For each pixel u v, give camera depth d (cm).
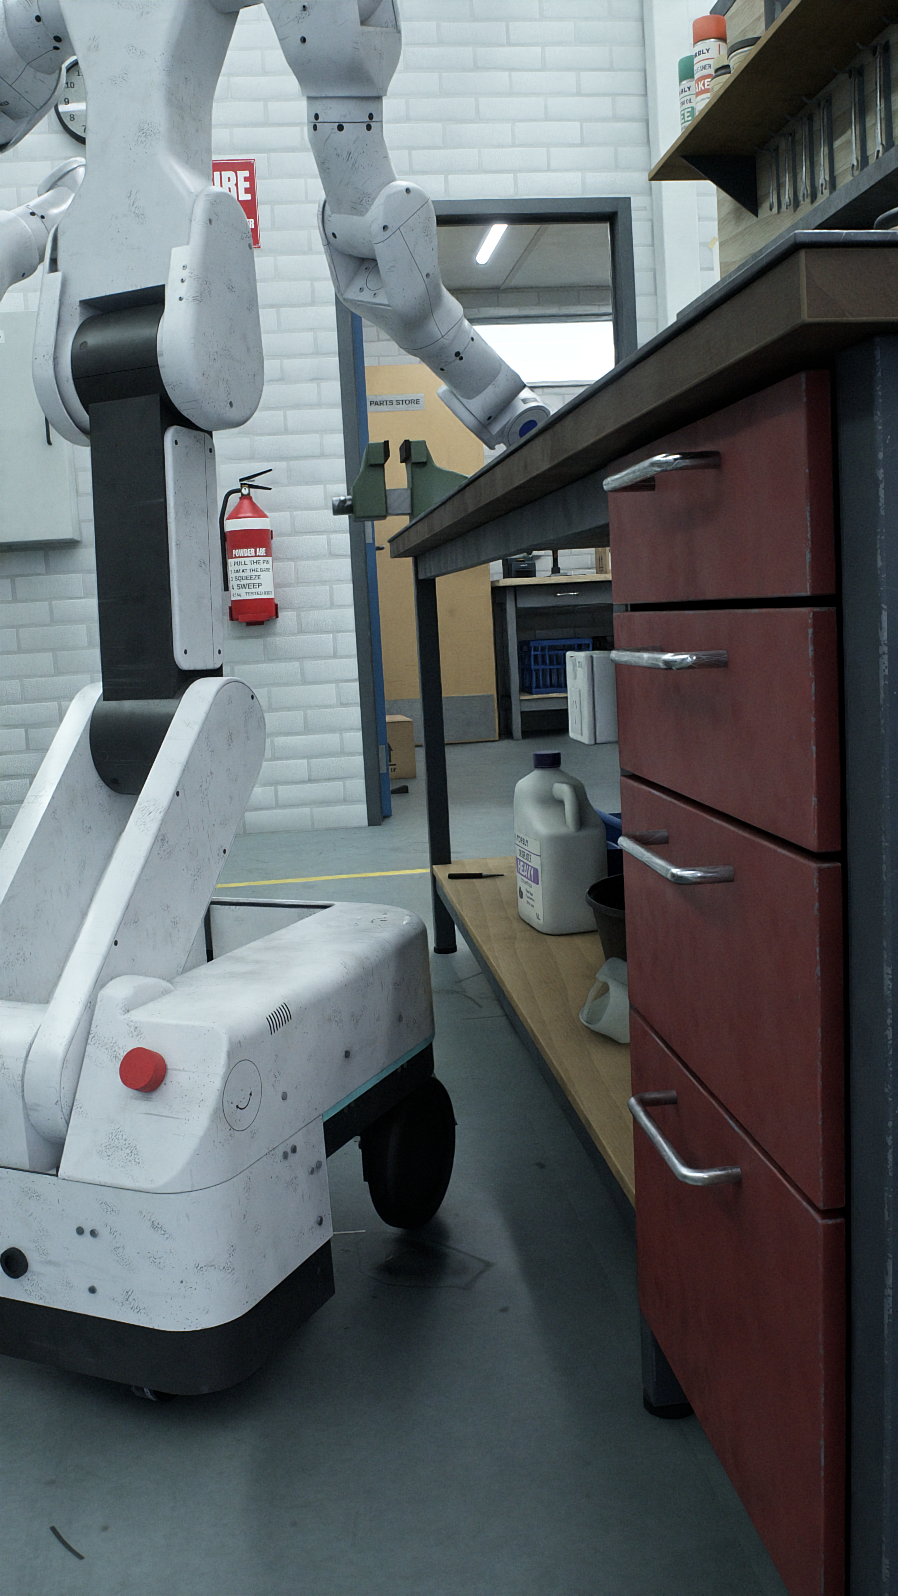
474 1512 112.5
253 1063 127.9
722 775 87.3
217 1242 123.3
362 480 268.2
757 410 76.1
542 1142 192.0
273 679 480.5
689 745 94.2
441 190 466.9
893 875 67.2
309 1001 137.7
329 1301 150.0
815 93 233.2
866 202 196.6
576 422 108.0
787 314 62.7
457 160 466.3
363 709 485.2
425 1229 166.6
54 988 149.6
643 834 101.0
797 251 61.0
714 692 87.8
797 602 115.6
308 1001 137.5
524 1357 136.3
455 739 774.1
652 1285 115.5
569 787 228.6
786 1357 82.1
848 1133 76.2
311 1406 129.6
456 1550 107.9
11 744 472.7
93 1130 126.3
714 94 235.5
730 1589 101.4
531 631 826.8
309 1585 104.6
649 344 84.4
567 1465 118.2
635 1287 149.2
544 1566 105.4
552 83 466.8
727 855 87.5
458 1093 213.6
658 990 107.1
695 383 77.4
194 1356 123.8
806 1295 78.0
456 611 765.5
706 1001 94.3
